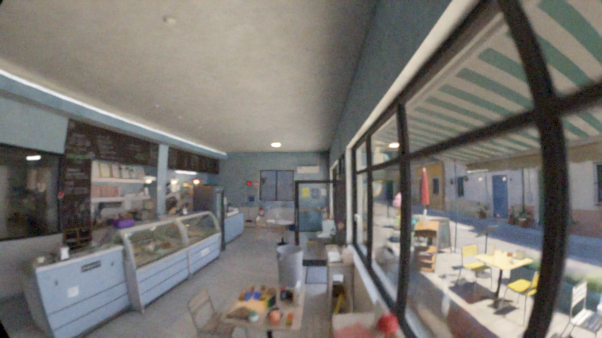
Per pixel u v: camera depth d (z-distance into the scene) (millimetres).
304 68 2354
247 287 2129
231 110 3695
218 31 1597
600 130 836
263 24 1575
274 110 3793
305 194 8662
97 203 3298
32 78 1270
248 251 5440
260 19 1509
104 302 1571
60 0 644
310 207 8608
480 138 592
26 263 906
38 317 738
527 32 339
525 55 359
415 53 850
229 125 4677
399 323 1150
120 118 3244
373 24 1479
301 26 1626
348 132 3169
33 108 1510
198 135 5527
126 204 4212
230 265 4328
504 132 480
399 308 1217
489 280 2849
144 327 1734
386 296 1522
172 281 2825
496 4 425
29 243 1341
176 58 1903
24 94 1174
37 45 878
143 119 3770
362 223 2712
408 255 1261
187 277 3325
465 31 591
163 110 3396
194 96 2949
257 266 4402
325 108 3721
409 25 865
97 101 2527
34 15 575
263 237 7068
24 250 1217
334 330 1071
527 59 356
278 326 1456
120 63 1738
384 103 1498
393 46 1114
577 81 632
